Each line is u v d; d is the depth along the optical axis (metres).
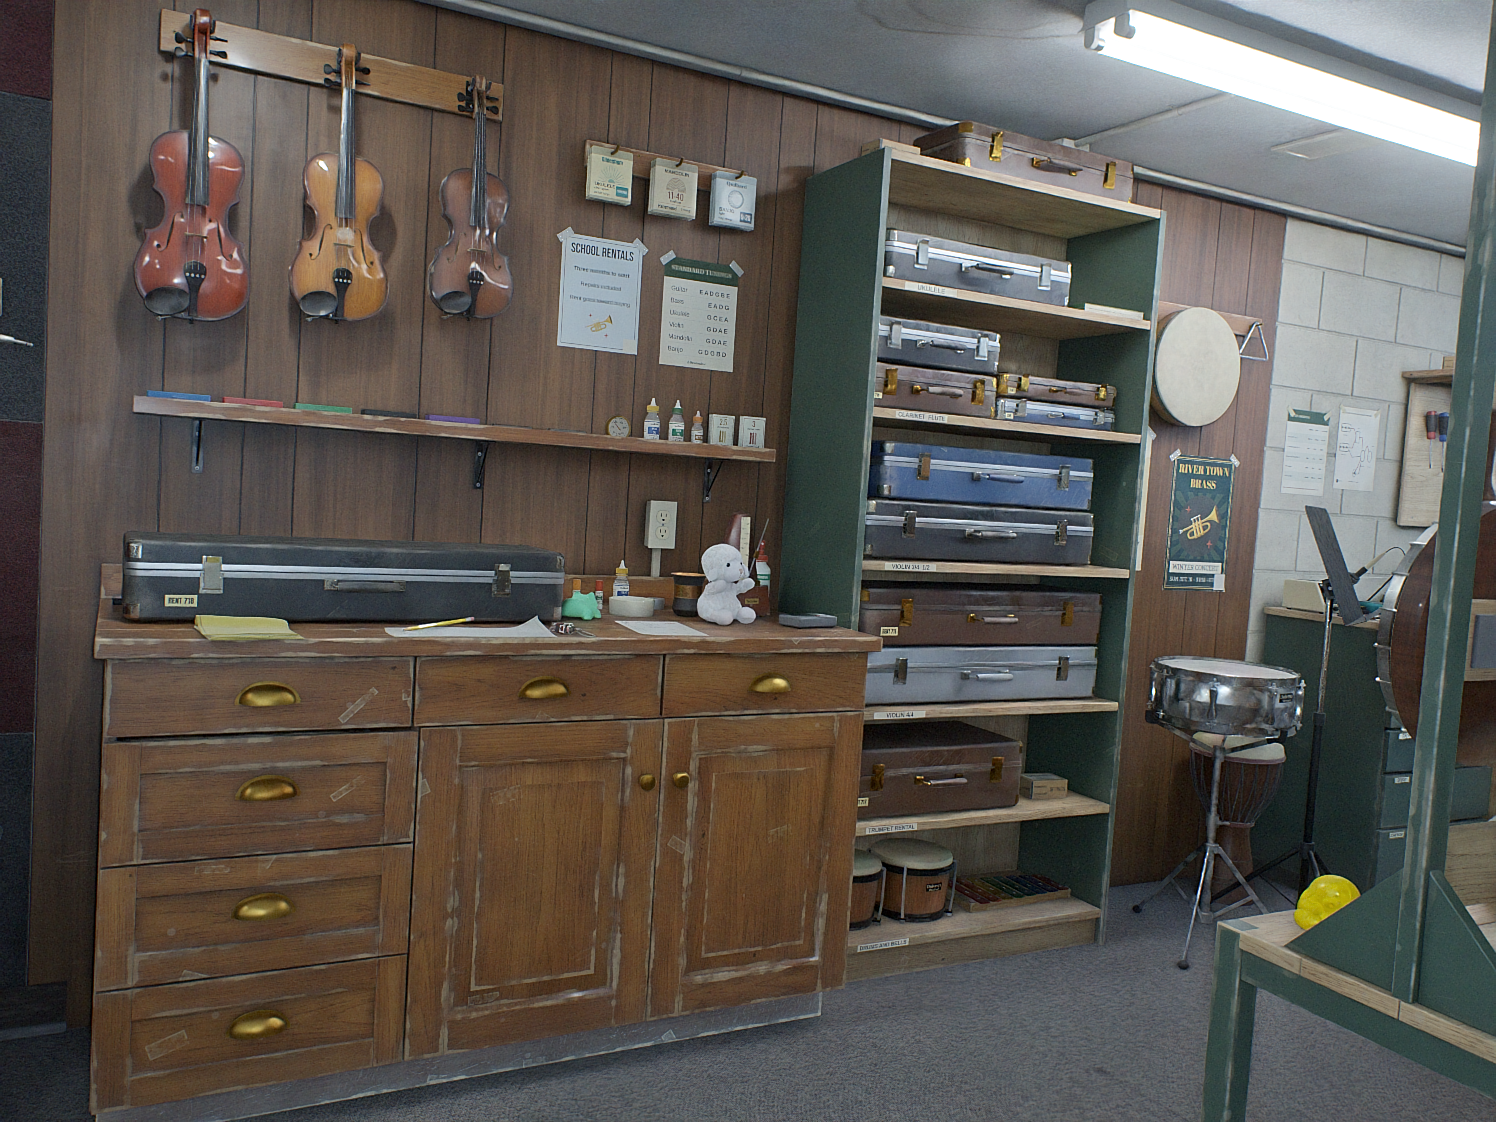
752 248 2.987
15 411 2.290
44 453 2.318
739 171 2.933
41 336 2.299
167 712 1.950
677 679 2.374
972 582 3.324
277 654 1.996
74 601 2.362
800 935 2.564
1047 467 3.106
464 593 2.323
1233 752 3.247
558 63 2.719
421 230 2.610
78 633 2.370
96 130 2.313
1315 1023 2.840
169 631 1.998
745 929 2.499
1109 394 3.210
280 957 2.066
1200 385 3.639
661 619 2.633
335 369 2.551
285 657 2.028
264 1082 2.072
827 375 2.914
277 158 2.464
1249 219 3.790
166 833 1.965
